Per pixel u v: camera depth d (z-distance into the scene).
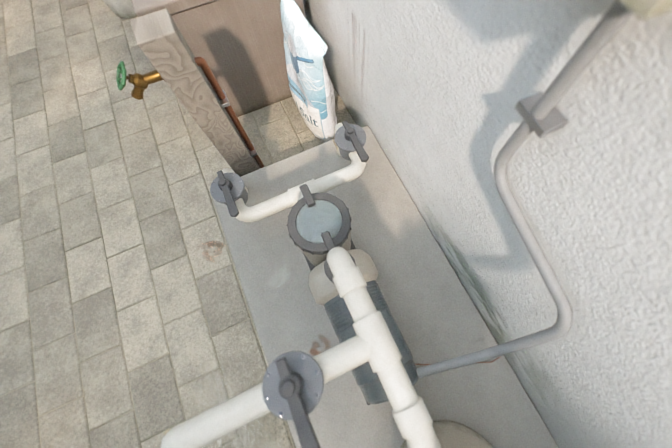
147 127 1.429
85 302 1.152
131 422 1.011
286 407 0.491
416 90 0.774
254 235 1.084
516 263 0.681
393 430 0.870
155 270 1.190
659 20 0.293
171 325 1.117
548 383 0.767
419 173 0.972
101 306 1.146
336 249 0.628
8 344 1.104
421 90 0.752
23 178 1.346
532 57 0.434
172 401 1.031
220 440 0.989
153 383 1.051
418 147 0.900
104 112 1.465
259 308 0.995
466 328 0.961
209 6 0.991
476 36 0.515
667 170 0.338
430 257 1.043
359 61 1.052
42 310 1.145
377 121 1.132
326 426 0.877
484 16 0.482
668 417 0.473
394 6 0.709
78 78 1.544
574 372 0.648
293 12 0.969
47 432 1.007
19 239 1.246
